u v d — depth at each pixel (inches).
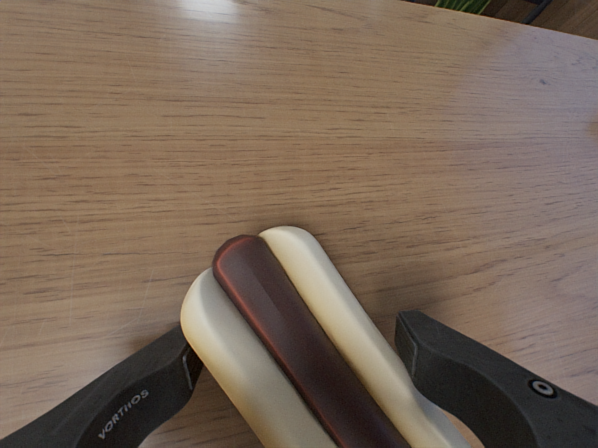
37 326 4.24
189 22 6.63
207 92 6.18
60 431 2.47
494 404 2.75
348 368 3.90
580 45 11.12
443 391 3.30
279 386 3.52
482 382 2.87
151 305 4.71
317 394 3.58
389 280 5.91
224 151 5.86
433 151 7.30
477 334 6.05
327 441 3.59
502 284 6.60
